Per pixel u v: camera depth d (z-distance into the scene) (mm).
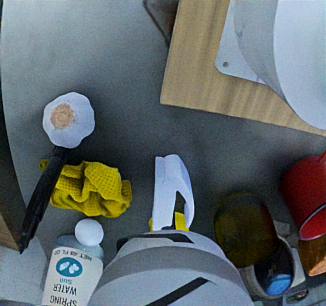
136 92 214
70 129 186
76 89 209
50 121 182
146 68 201
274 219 349
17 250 417
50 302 246
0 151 333
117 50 189
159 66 200
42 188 168
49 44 179
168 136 245
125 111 226
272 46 104
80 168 244
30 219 145
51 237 366
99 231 306
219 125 238
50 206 311
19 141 241
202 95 200
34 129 233
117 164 265
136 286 67
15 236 397
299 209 235
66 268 298
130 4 165
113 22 173
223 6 153
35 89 205
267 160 269
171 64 183
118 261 94
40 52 183
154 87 212
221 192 299
